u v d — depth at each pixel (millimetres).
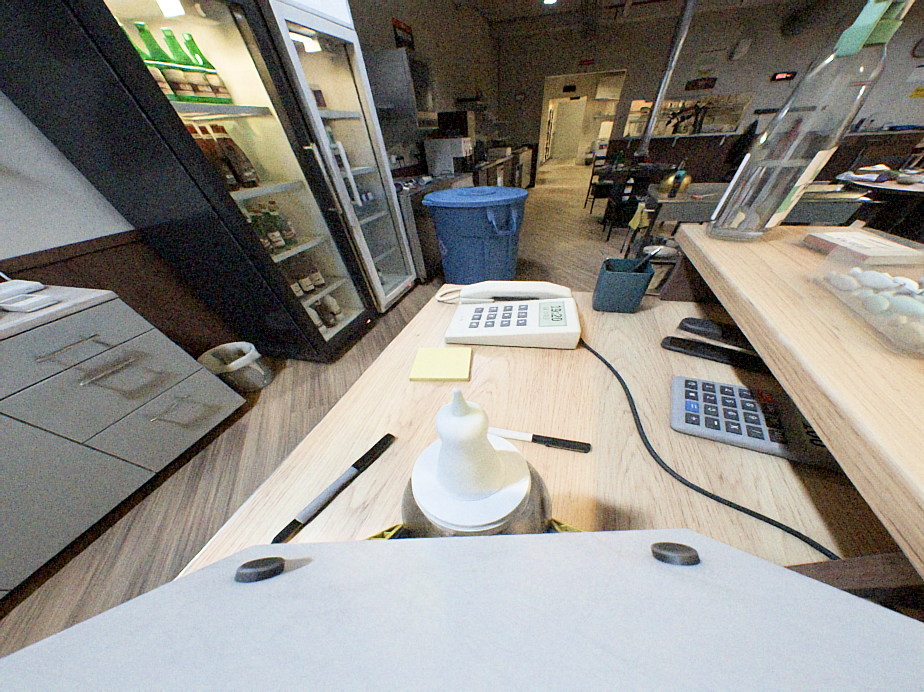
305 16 1210
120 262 1259
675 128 5401
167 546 1021
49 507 917
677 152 5722
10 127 961
